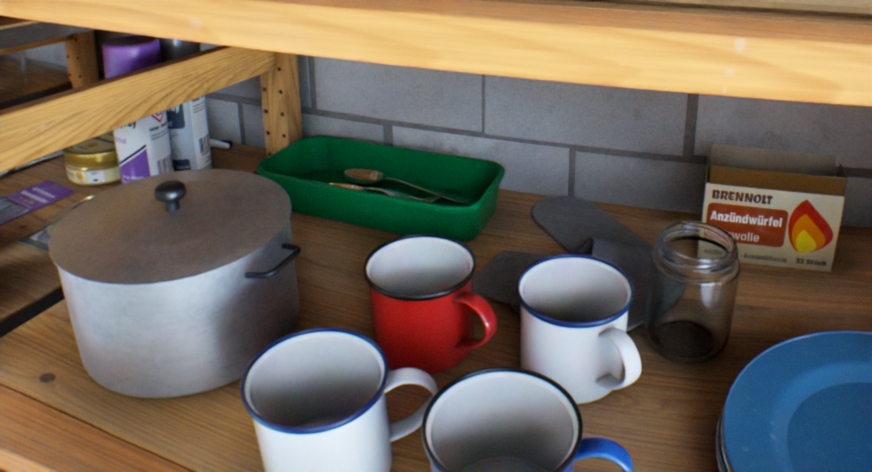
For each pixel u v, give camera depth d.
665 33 0.165
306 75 0.805
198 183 0.468
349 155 0.747
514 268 0.552
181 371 0.353
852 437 0.326
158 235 0.381
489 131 0.753
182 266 0.356
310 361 0.348
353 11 0.185
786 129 0.669
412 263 0.476
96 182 0.647
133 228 0.385
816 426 0.339
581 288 0.459
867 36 0.164
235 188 0.467
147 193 0.439
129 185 0.458
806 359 0.391
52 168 0.678
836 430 0.333
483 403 0.327
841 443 0.322
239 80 0.682
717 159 0.616
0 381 0.345
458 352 0.423
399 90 0.774
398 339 0.404
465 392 0.319
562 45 0.171
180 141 0.681
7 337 0.384
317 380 0.352
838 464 0.307
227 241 0.391
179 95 0.587
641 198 0.721
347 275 0.534
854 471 0.300
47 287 0.450
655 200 0.717
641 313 0.494
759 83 0.160
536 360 0.393
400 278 0.472
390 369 0.415
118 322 0.336
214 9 0.198
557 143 0.736
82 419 0.325
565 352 0.380
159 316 0.342
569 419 0.300
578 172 0.735
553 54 0.172
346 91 0.794
